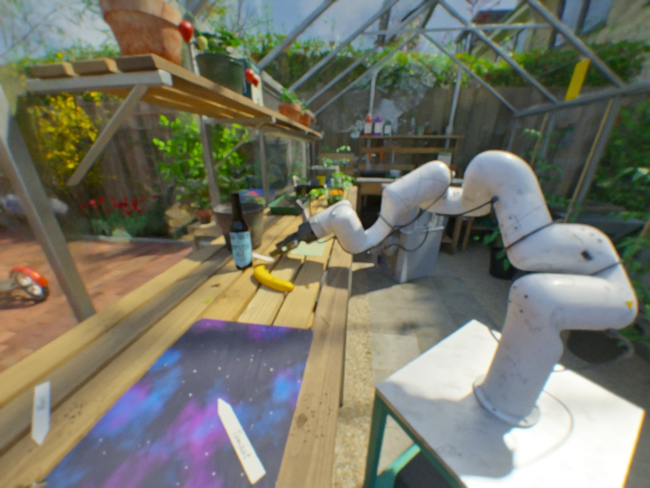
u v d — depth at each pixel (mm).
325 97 2914
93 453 271
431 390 551
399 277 2218
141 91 397
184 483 247
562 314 382
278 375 373
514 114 2691
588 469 405
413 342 1516
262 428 300
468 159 2950
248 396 340
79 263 2603
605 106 2553
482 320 1713
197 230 1778
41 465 260
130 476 252
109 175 3737
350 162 3078
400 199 601
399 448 966
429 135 2767
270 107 3043
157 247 3052
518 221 468
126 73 376
